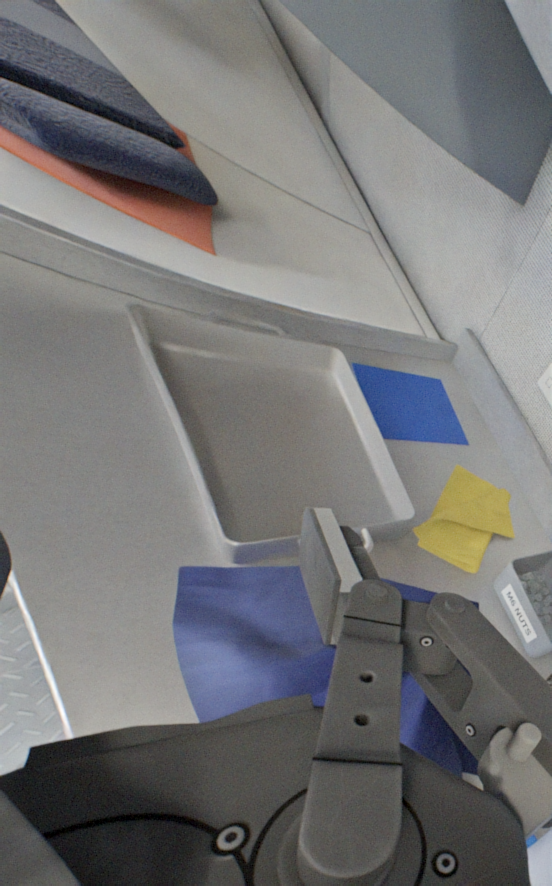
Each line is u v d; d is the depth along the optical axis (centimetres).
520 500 69.1
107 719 29.7
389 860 5.1
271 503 43.6
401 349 66.3
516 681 9.3
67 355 38.5
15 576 30.4
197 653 33.7
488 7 41.2
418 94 43.1
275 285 57.2
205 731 5.7
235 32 77.7
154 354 42.7
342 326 57.5
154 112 50.2
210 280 51.2
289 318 52.9
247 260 56.2
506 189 53.9
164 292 45.1
